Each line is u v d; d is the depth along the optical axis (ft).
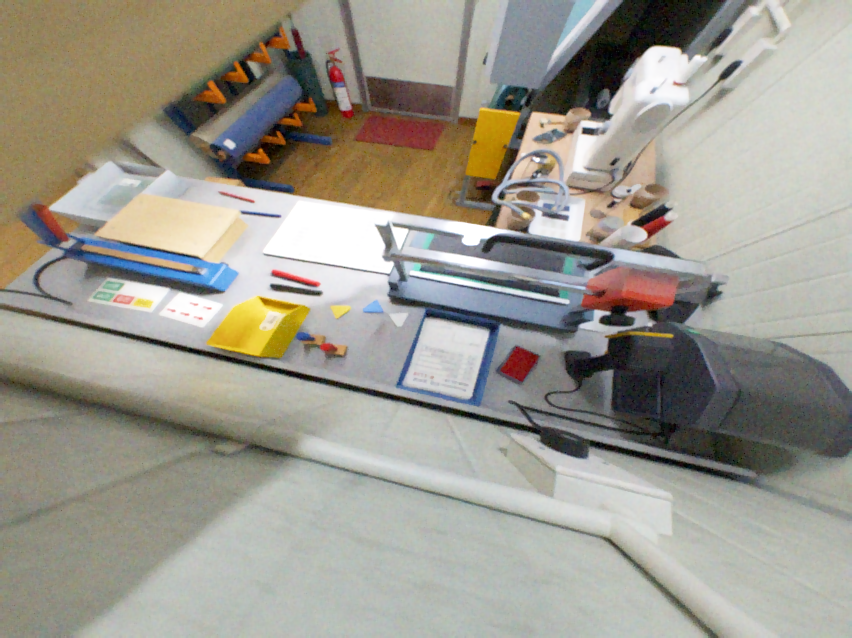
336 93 6.454
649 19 4.399
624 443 1.213
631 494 0.492
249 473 0.369
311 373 1.351
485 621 0.221
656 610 0.277
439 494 0.432
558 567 0.312
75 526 0.225
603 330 1.607
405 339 1.594
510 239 0.667
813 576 0.434
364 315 1.662
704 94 2.274
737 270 1.603
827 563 0.500
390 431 0.757
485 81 5.835
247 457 0.414
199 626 0.172
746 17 2.163
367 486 0.406
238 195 2.109
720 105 2.213
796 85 1.653
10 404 0.417
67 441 0.349
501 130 3.777
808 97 1.559
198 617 0.177
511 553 0.320
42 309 1.507
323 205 2.010
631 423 1.336
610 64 4.310
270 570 0.224
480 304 1.588
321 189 5.932
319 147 6.556
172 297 1.718
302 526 0.286
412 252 1.131
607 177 2.369
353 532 0.295
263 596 0.201
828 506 0.977
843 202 1.243
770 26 2.005
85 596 0.174
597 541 0.393
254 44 4.224
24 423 0.370
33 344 0.866
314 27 5.535
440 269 1.690
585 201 2.511
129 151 4.011
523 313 1.562
